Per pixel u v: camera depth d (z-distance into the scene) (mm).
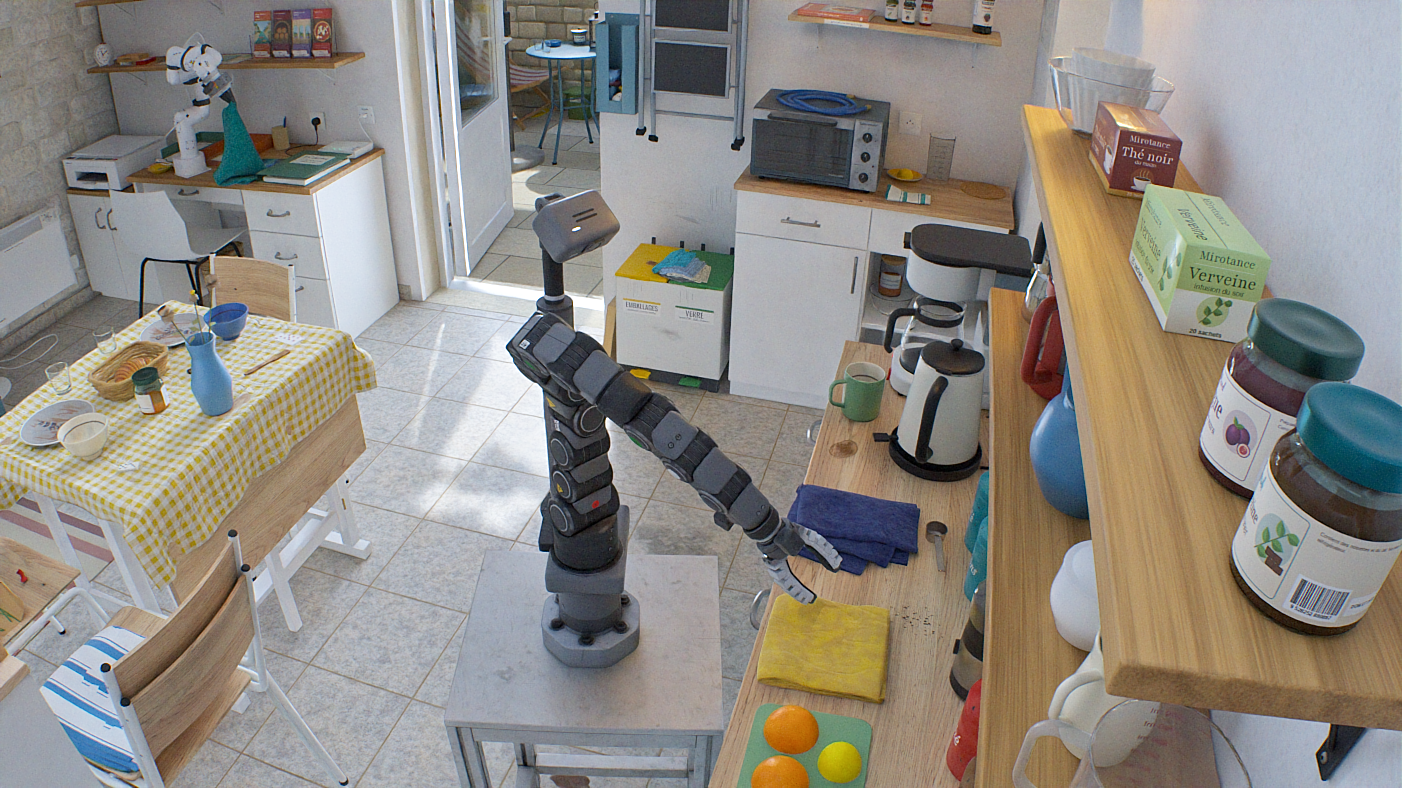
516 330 3978
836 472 1666
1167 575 401
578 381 1010
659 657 1450
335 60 3473
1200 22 973
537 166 5915
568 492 1282
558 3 6718
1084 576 717
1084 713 618
